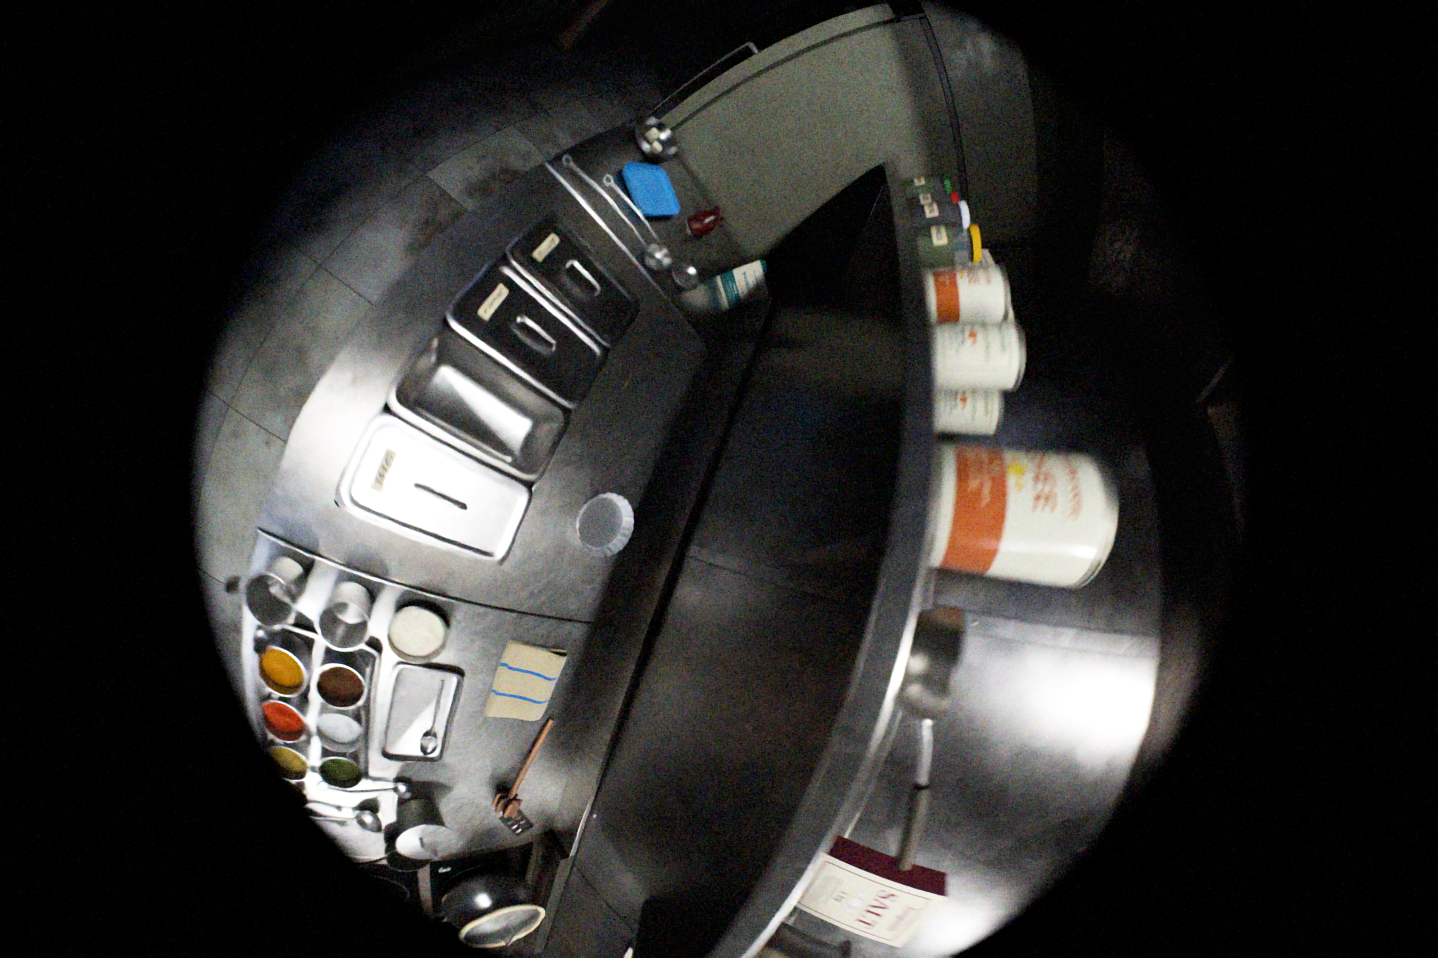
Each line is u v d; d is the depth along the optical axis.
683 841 0.382
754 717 0.468
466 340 0.388
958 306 0.327
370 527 0.294
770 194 0.746
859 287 0.820
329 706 0.176
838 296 0.853
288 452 0.184
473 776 0.371
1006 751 0.234
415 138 0.451
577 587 0.618
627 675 0.627
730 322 0.987
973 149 0.377
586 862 0.418
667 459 0.816
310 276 0.375
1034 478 0.213
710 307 0.894
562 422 0.564
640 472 0.744
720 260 0.907
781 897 0.102
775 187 0.717
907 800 0.272
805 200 0.730
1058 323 0.415
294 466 0.193
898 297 0.714
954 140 0.383
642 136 0.557
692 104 0.506
